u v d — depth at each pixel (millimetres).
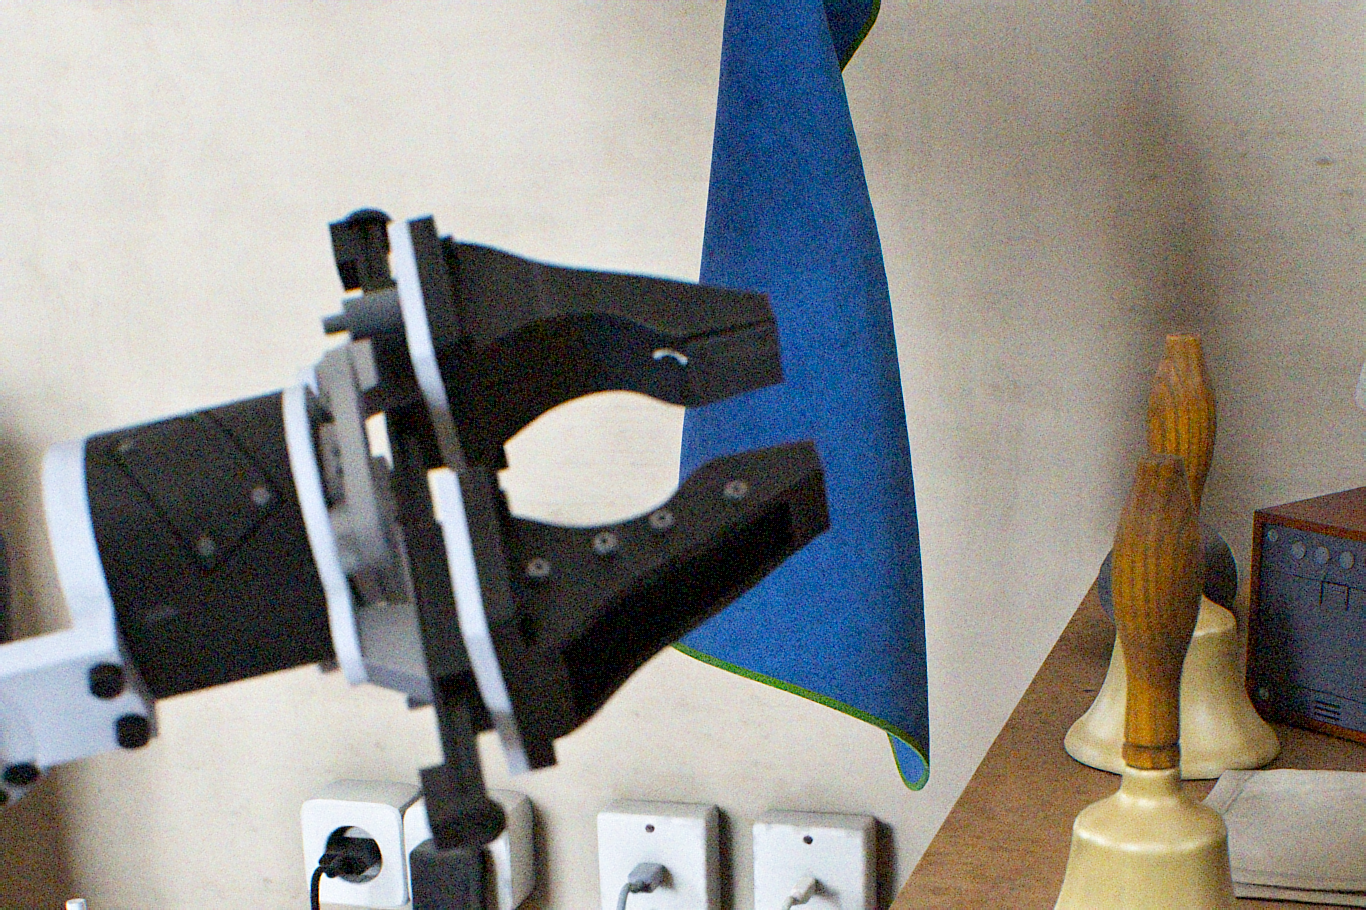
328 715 1576
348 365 497
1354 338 1311
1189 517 680
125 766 1635
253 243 1476
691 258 1401
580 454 1463
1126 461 1370
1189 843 700
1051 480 1386
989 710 1445
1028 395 1373
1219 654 923
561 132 1397
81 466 485
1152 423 905
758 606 1036
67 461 487
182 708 1606
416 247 516
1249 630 983
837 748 1482
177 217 1485
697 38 1357
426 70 1408
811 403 1025
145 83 1460
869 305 1029
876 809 1488
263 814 1617
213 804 1626
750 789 1508
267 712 1589
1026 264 1348
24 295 1534
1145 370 1349
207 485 480
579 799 1545
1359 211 1288
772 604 1034
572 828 1554
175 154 1471
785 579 1032
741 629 1040
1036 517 1396
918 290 1370
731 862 1529
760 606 1036
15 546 1600
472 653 458
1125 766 712
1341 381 1321
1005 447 1387
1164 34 1285
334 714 1575
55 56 1471
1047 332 1358
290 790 1605
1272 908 794
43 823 1671
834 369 1024
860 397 1029
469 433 518
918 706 1067
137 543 479
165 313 1510
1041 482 1388
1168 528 678
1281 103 1281
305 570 482
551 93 1391
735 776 1508
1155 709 699
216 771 1616
